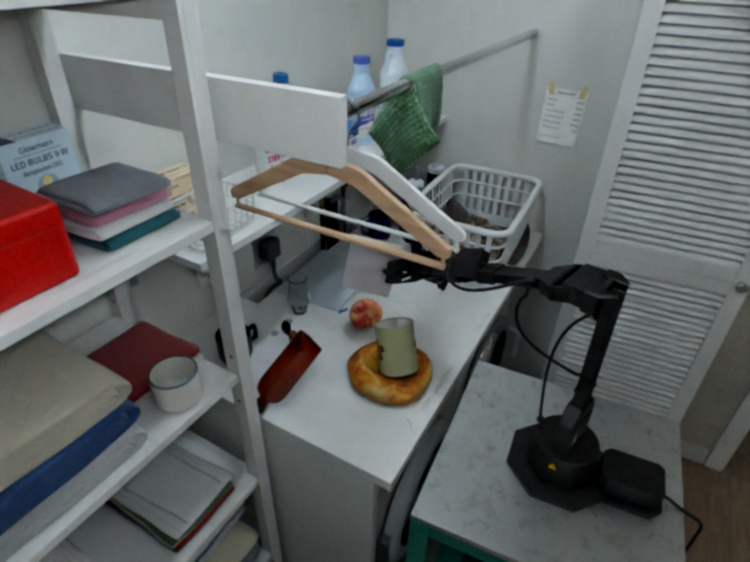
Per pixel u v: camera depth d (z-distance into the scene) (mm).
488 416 1153
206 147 774
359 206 2120
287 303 1556
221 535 1294
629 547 899
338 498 1178
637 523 938
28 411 723
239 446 1309
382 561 1389
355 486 1114
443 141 2007
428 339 1426
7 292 615
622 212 1579
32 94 896
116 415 803
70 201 726
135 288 1225
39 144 837
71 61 906
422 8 1801
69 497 767
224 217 854
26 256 622
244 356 1021
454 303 1573
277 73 1281
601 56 1595
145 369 1001
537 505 967
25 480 697
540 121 1783
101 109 928
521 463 1037
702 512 1967
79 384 769
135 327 1111
